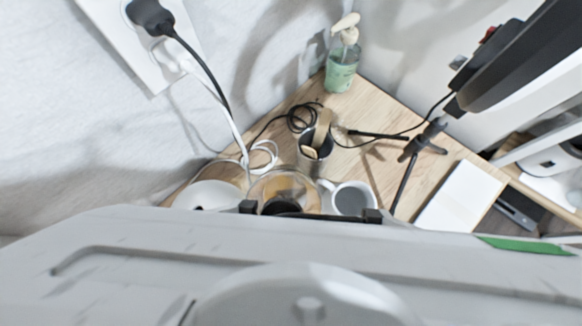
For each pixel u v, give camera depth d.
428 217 0.441
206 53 0.321
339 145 0.505
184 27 0.235
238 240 0.087
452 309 0.062
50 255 0.074
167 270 0.073
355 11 0.508
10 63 0.196
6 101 0.210
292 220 0.106
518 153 0.997
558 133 0.855
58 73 0.221
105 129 0.290
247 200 0.157
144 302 0.057
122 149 0.327
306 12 0.413
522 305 0.065
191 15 0.272
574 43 0.105
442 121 0.326
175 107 0.345
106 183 0.347
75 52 0.219
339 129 0.529
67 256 0.075
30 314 0.053
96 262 0.076
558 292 0.067
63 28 0.204
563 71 0.118
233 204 0.149
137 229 0.092
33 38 0.196
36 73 0.211
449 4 0.384
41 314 0.053
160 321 0.051
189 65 0.219
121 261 0.077
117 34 0.199
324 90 0.569
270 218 0.107
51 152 0.263
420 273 0.072
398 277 0.071
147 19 0.182
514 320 0.060
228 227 0.097
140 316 0.053
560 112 1.043
